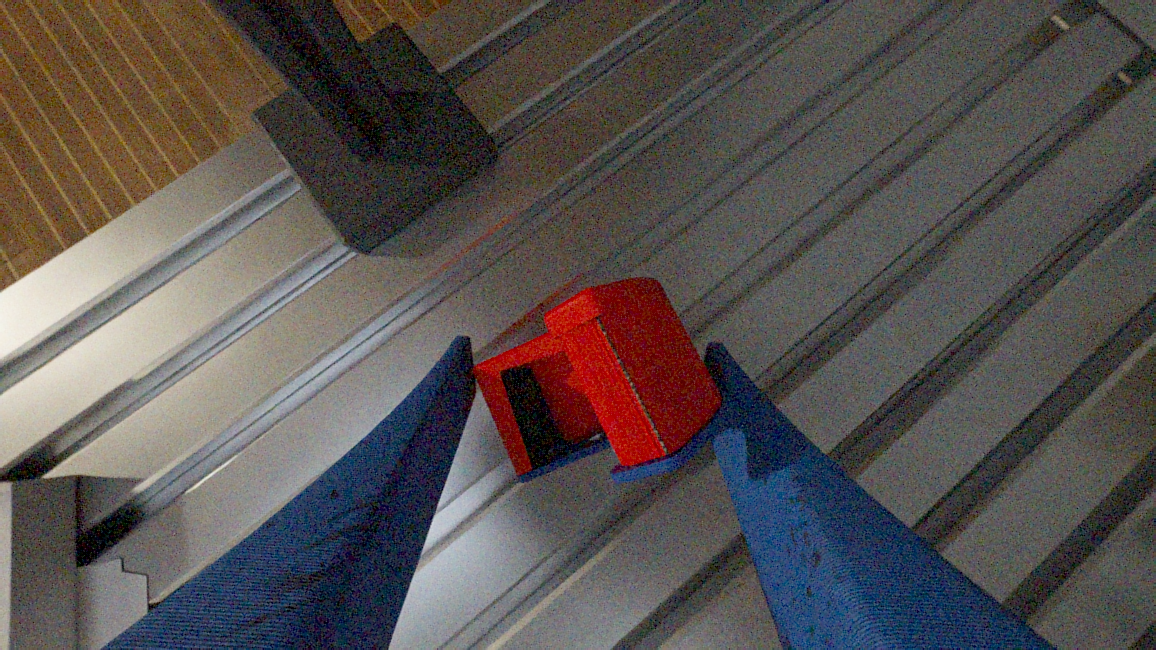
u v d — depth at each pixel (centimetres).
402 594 6.7
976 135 15.3
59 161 111.9
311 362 13.9
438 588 12.6
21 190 110.4
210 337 14.5
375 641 5.8
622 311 6.4
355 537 5.5
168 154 112.3
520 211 14.8
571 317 6.3
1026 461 13.4
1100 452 13.4
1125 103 15.6
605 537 13.6
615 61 17.0
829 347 14.4
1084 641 12.4
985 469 14.1
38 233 108.4
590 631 12.5
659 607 12.7
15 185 110.7
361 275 14.3
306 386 14.9
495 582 12.7
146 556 12.8
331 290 14.2
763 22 16.1
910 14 16.2
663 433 5.9
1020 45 17.3
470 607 12.6
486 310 14.1
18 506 11.5
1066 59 15.9
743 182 15.1
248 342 13.9
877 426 14.5
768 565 6.7
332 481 6.2
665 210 14.8
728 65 16.3
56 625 11.9
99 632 12.4
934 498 13.1
